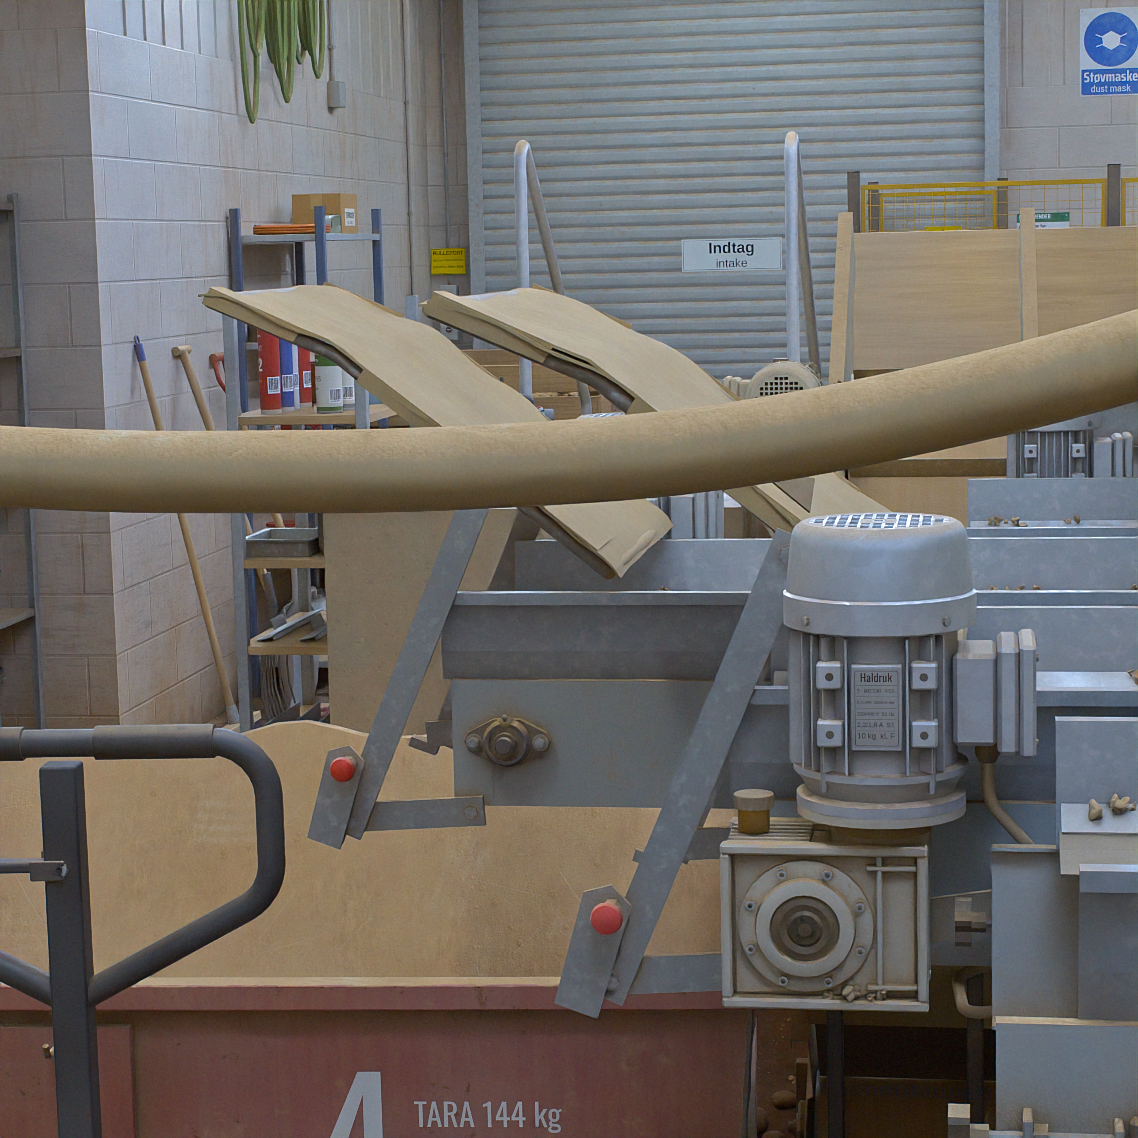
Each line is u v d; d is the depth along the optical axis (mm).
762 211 12301
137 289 8248
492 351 11850
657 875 2276
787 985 2127
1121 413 5586
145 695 8315
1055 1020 1618
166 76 8550
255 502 1121
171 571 8587
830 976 2117
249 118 9422
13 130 7859
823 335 12321
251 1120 2815
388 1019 2789
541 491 1098
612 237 12437
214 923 2383
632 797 2934
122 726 2373
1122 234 7387
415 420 2898
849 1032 4033
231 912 2381
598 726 2929
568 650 2928
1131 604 2795
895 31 12110
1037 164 12127
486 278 12569
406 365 3141
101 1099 2810
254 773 2362
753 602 2229
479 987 2745
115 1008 2779
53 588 8040
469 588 5627
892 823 2070
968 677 2075
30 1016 2819
